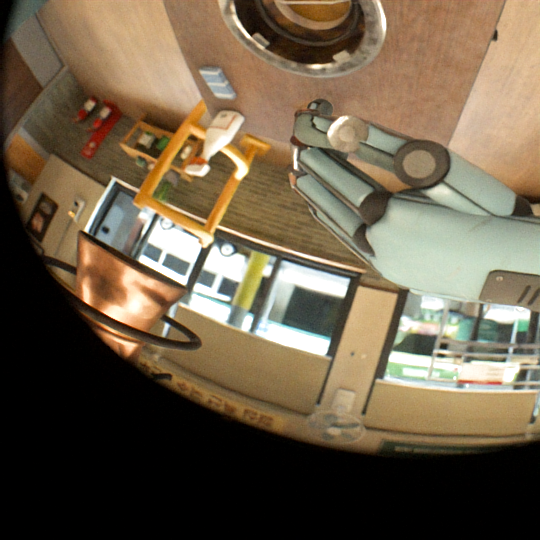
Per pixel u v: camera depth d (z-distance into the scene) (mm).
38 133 2354
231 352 1789
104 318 194
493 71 1692
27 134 2176
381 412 1611
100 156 2761
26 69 2096
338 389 1721
